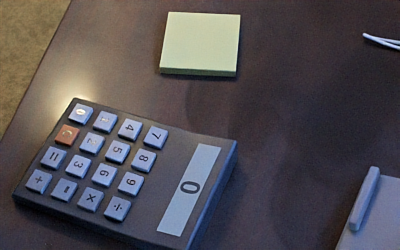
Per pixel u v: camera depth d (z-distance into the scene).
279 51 0.706
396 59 0.694
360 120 0.652
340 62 0.695
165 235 0.563
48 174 0.606
